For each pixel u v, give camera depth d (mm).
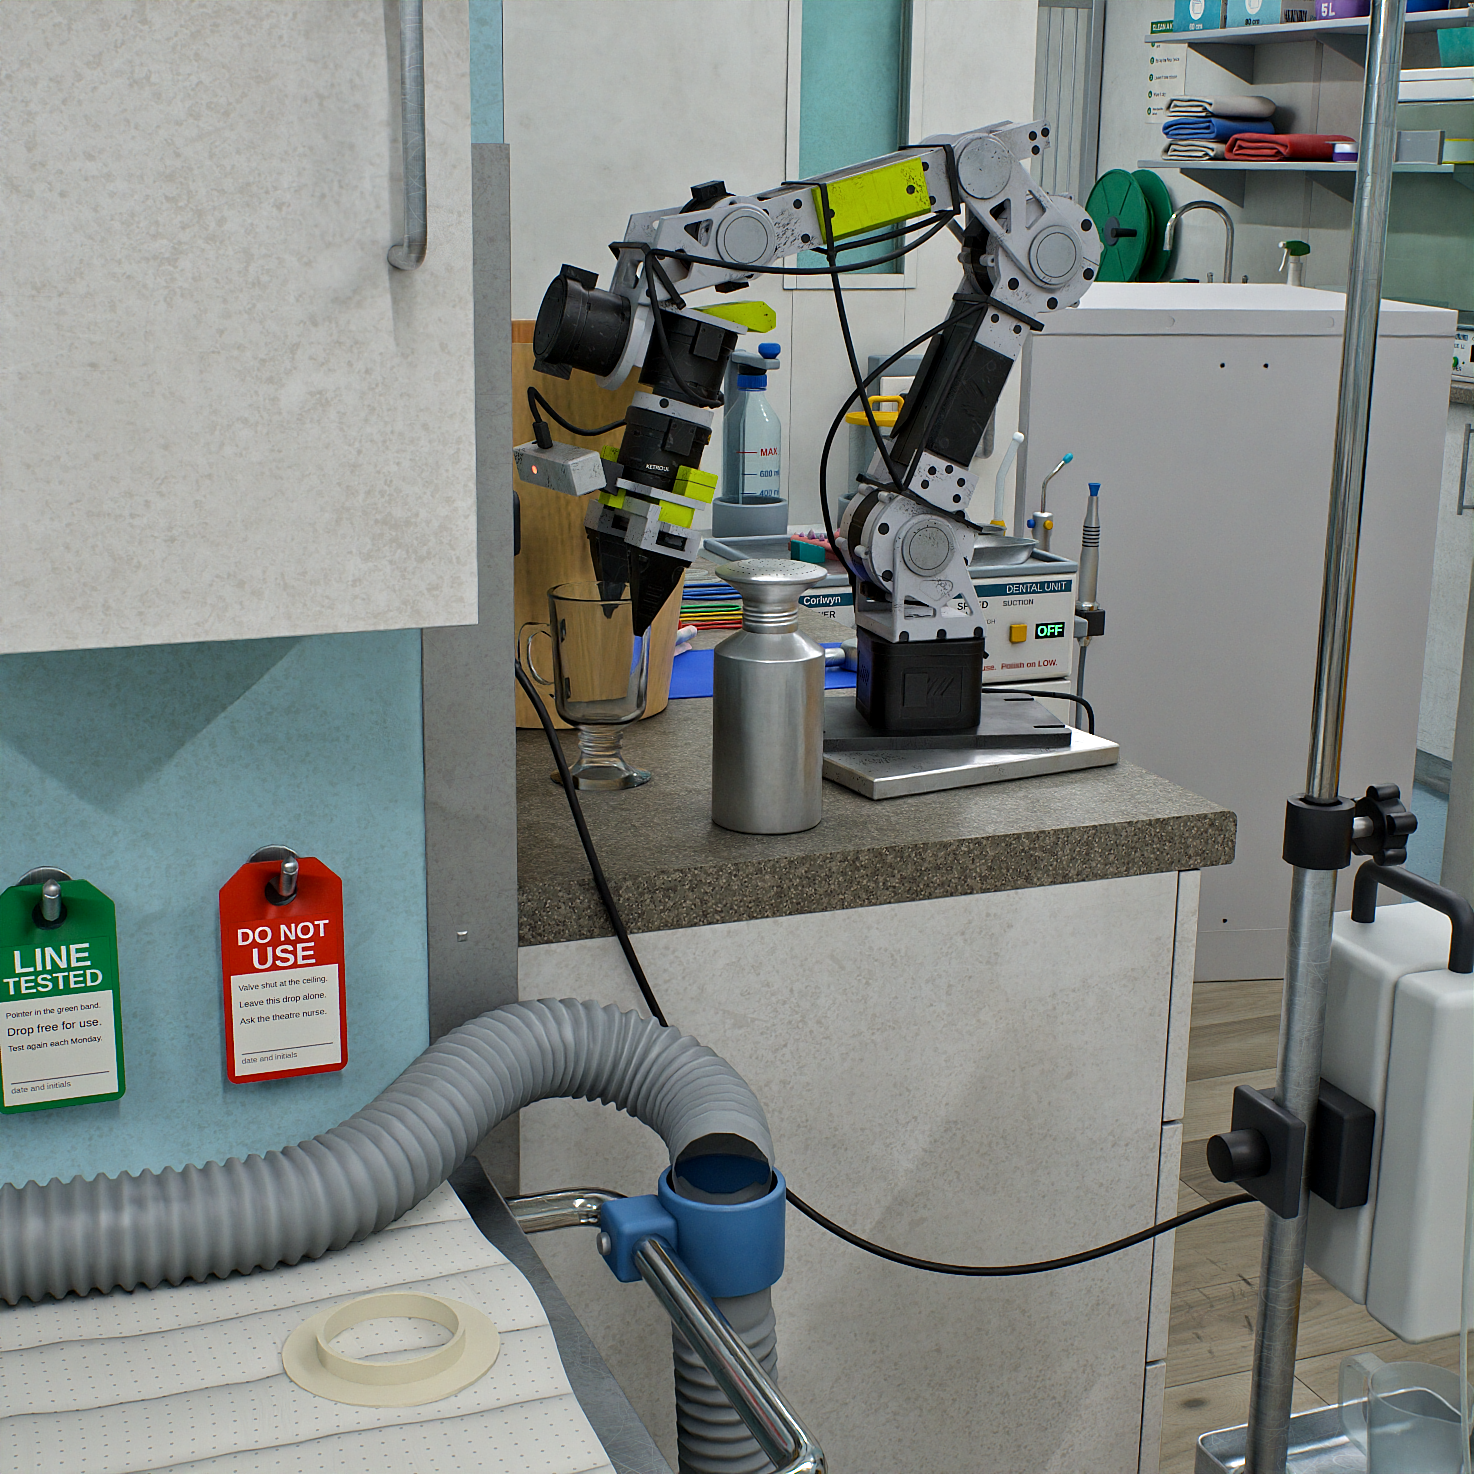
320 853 1223
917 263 3269
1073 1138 1560
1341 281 5956
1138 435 3512
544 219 3050
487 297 1181
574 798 1362
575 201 3060
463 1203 1186
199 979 1215
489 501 1208
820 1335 1521
